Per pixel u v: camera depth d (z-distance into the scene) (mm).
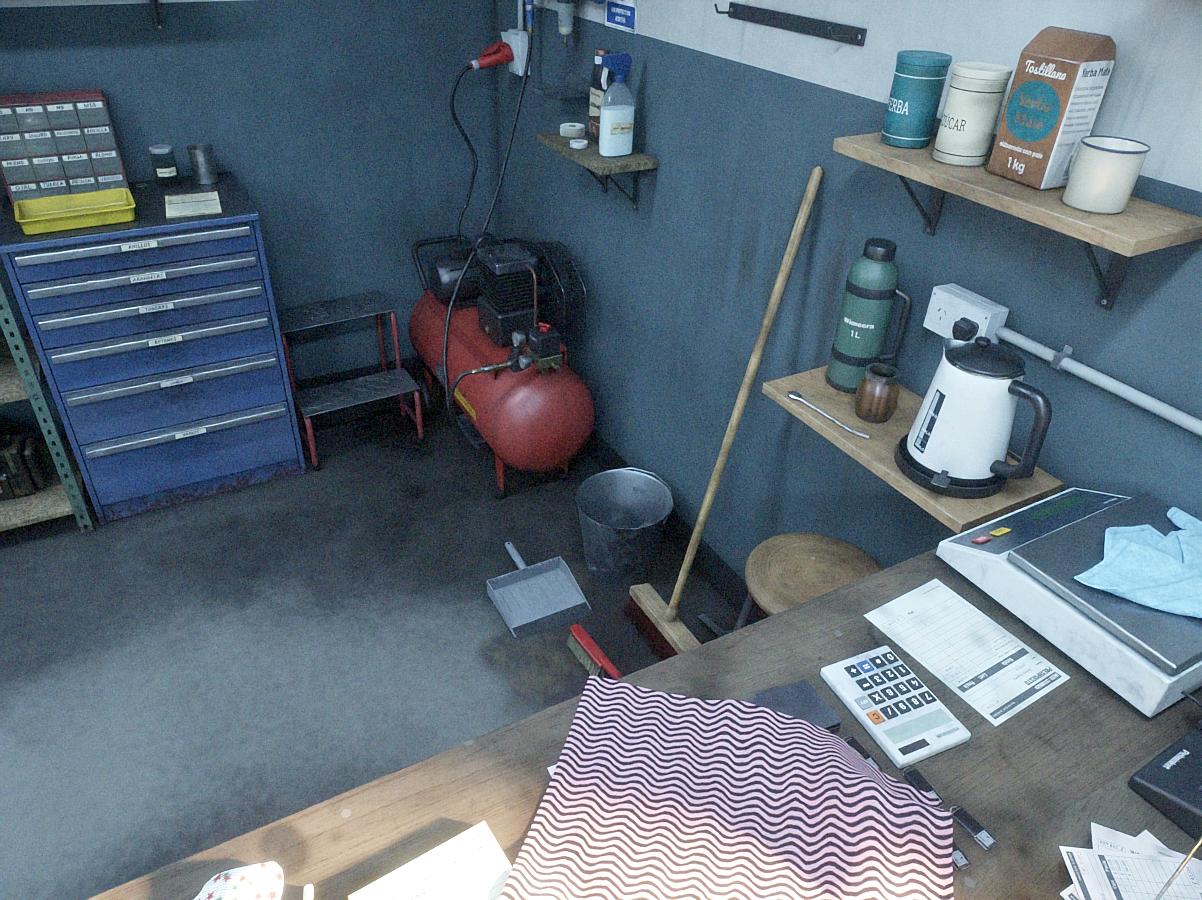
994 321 1441
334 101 2845
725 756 961
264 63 2690
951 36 1419
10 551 2622
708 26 1960
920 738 977
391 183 3076
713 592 2549
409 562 2626
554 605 2481
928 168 1318
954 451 1364
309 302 3154
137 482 2719
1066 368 1358
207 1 2536
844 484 1928
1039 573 1103
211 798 1942
